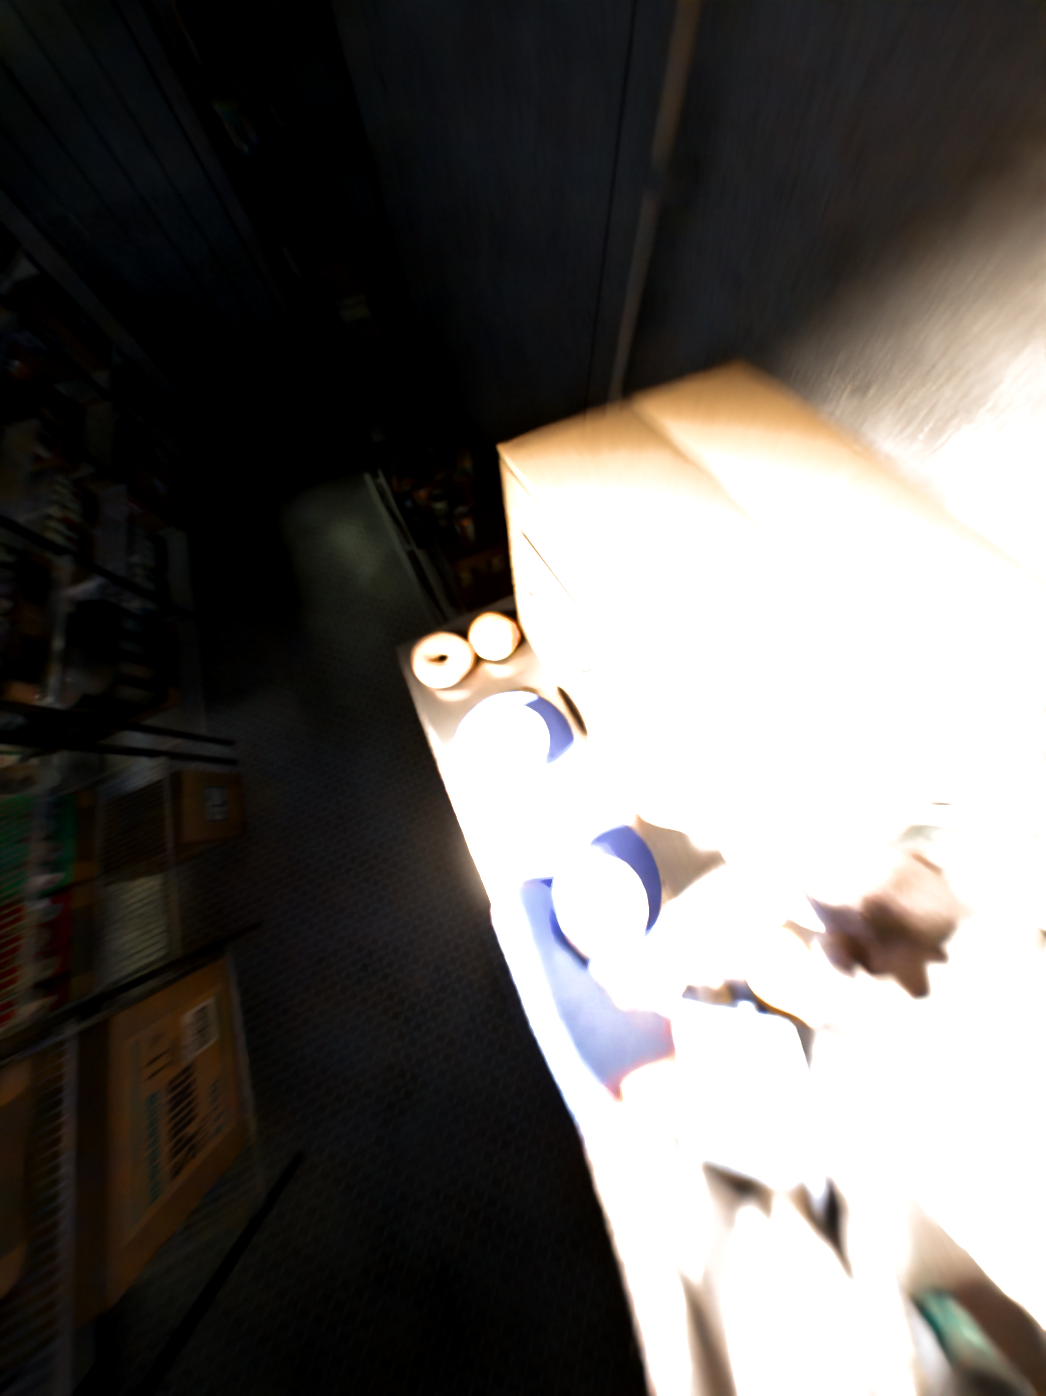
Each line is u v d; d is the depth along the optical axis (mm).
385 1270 755
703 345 364
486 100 473
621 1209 107
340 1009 956
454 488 1130
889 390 251
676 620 155
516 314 660
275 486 1878
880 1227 79
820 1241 78
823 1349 66
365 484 1846
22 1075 535
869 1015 275
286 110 986
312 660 1418
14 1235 464
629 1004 213
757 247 282
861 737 131
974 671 139
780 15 213
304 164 901
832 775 126
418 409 1393
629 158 340
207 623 1421
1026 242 176
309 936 1030
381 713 1312
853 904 205
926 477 255
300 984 982
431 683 396
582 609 214
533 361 683
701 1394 73
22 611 821
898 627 149
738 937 302
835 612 153
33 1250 515
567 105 371
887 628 149
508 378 817
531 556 254
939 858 209
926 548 166
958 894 187
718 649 148
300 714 1324
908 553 165
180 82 688
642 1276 95
